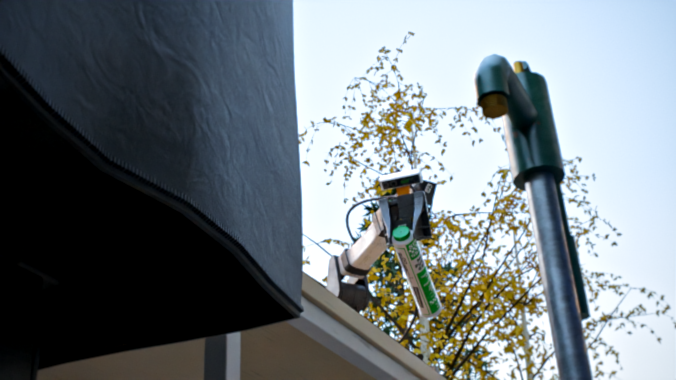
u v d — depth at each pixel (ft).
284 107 3.533
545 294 3.032
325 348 5.163
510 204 47.150
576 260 3.340
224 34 3.153
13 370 3.236
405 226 5.861
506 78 2.888
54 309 3.753
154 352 5.089
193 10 2.954
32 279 3.447
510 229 35.940
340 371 5.540
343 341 4.783
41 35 2.251
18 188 3.511
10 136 3.435
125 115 2.491
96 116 2.379
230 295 3.374
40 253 3.526
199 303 3.423
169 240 3.650
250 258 2.821
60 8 2.373
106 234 3.839
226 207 2.780
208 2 3.075
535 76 3.394
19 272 3.394
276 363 5.353
